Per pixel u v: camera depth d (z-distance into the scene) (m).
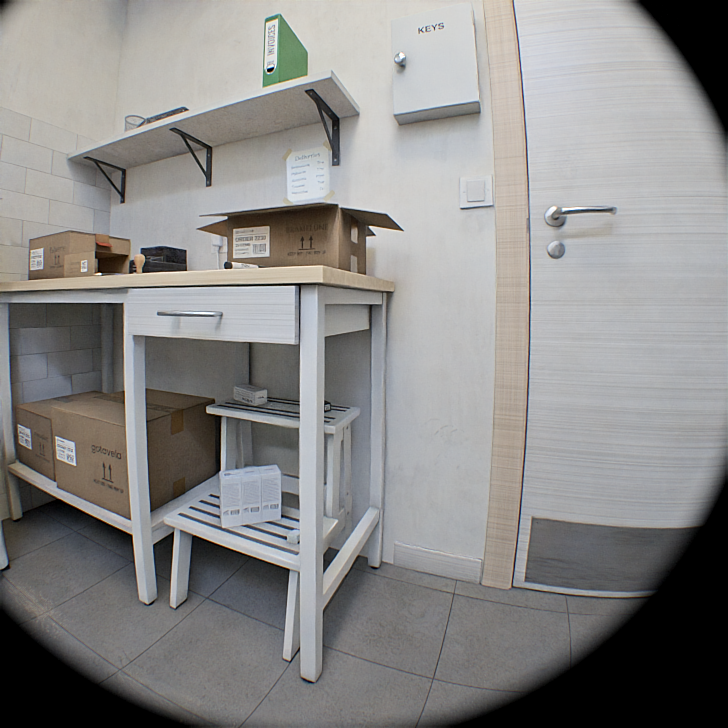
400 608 0.915
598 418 0.885
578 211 0.851
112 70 1.611
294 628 0.764
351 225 0.879
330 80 0.961
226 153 1.364
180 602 0.907
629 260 0.857
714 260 0.769
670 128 0.802
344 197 1.171
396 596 0.962
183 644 0.778
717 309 0.767
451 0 1.022
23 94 1.265
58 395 1.432
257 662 0.743
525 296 0.951
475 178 1.001
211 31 1.404
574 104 0.900
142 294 0.842
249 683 0.683
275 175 1.276
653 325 0.834
